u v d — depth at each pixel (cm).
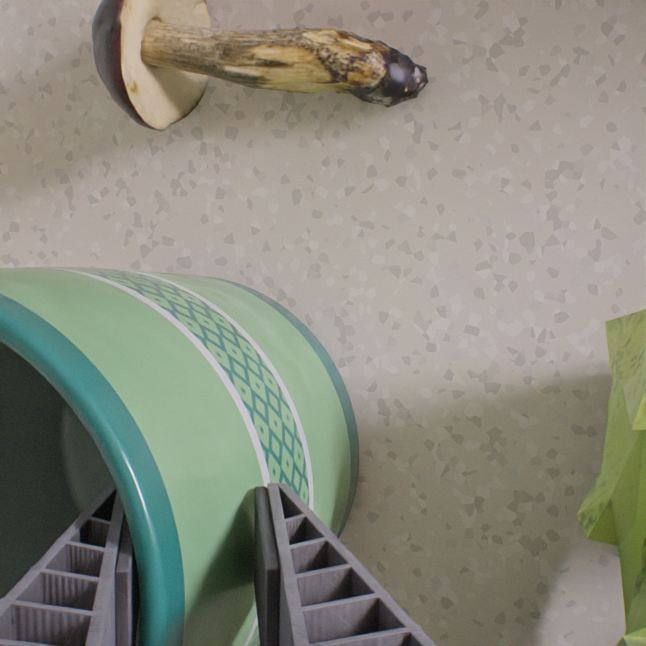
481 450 25.7
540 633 25.6
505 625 25.9
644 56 23.8
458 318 25.6
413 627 14.1
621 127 24.1
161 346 19.0
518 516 25.5
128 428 16.4
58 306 17.8
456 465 25.9
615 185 24.2
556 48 24.4
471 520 25.9
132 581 16.4
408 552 26.4
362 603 14.8
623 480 19.9
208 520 17.6
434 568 26.3
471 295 25.4
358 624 14.9
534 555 25.5
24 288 18.0
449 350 25.7
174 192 27.4
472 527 25.9
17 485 26.8
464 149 25.2
